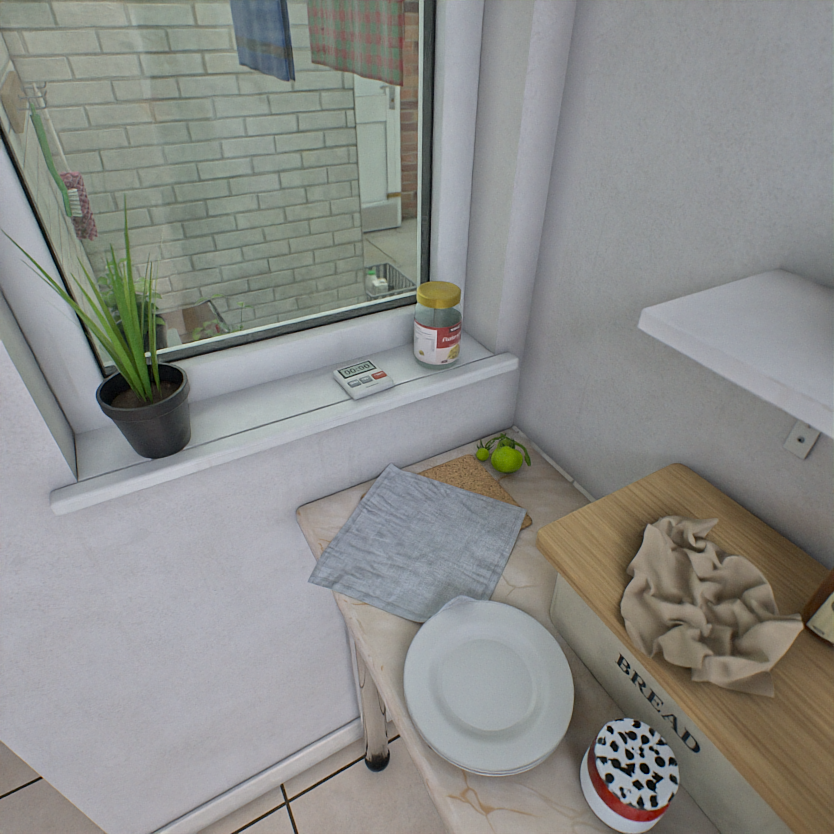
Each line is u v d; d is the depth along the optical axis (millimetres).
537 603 702
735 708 428
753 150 492
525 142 677
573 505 838
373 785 1310
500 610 666
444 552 757
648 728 510
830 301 446
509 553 762
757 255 516
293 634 1014
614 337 708
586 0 598
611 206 650
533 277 813
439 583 721
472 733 562
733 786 470
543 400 886
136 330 573
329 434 783
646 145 585
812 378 355
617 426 752
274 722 1158
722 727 417
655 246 612
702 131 527
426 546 765
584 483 855
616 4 568
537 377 882
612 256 671
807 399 339
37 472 600
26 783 1304
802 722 421
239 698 1042
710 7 488
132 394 649
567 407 836
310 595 973
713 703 431
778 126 468
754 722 420
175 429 645
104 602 748
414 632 668
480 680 609
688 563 529
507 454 860
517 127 667
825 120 437
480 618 659
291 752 1273
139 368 595
